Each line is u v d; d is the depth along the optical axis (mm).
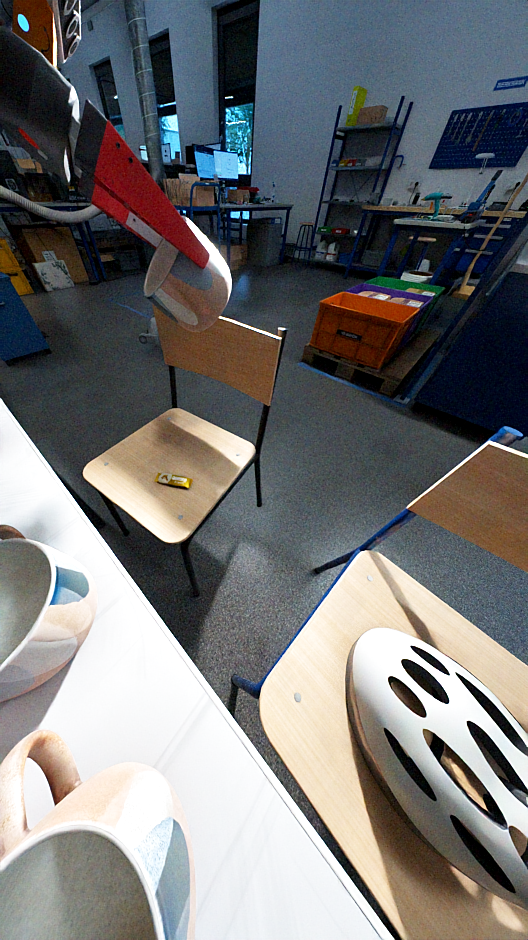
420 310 1662
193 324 283
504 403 1268
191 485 630
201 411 1568
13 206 2693
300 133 3941
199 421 806
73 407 1573
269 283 3795
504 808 233
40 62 134
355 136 3565
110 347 2174
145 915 115
